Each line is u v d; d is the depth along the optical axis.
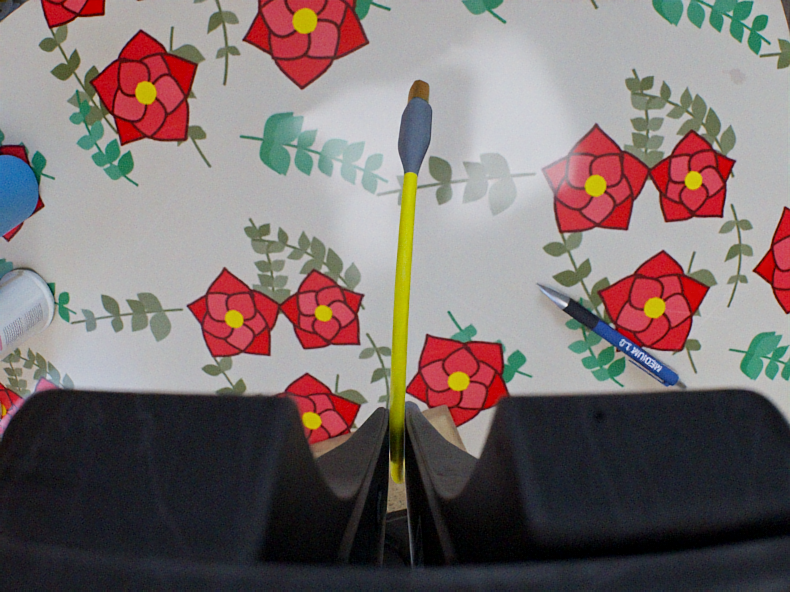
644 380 0.412
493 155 0.365
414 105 0.164
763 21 0.316
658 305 0.391
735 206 0.361
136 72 0.362
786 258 0.370
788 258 0.369
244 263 0.405
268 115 0.367
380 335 0.416
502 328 0.407
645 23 0.326
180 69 0.360
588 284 0.390
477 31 0.338
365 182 0.378
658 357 0.405
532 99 0.350
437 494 0.075
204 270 0.410
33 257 0.418
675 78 0.336
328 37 0.346
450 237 0.386
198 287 0.415
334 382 0.434
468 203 0.377
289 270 0.404
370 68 0.352
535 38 0.336
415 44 0.344
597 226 0.375
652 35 0.328
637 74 0.338
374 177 0.376
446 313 0.406
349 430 0.448
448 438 0.423
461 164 0.369
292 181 0.382
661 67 0.335
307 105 0.363
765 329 0.390
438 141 0.364
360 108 0.361
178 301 0.421
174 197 0.392
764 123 0.339
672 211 0.367
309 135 0.370
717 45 0.325
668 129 0.348
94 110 0.374
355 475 0.086
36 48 0.360
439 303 0.404
